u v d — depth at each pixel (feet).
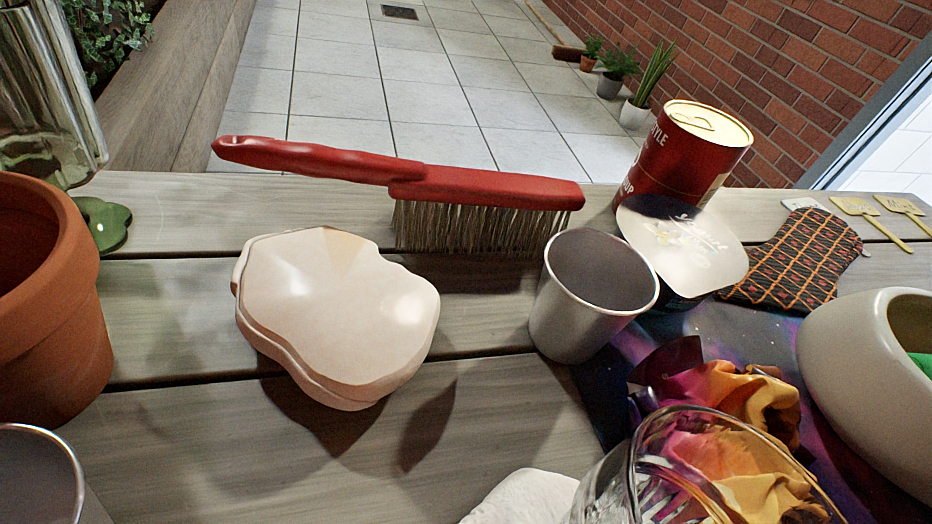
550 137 7.417
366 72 7.795
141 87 3.693
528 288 1.169
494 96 8.116
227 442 0.768
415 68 8.310
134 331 0.877
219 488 0.718
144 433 0.753
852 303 0.986
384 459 0.798
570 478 0.767
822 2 5.801
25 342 0.556
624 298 0.988
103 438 0.736
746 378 0.861
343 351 0.794
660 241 1.080
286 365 0.792
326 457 0.782
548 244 0.911
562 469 0.848
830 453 0.982
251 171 5.331
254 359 0.884
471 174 1.130
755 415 0.833
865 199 1.948
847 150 5.607
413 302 0.922
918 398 0.800
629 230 1.088
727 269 1.053
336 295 0.883
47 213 0.676
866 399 0.853
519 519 0.686
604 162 7.169
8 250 0.715
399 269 0.982
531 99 8.336
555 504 0.712
